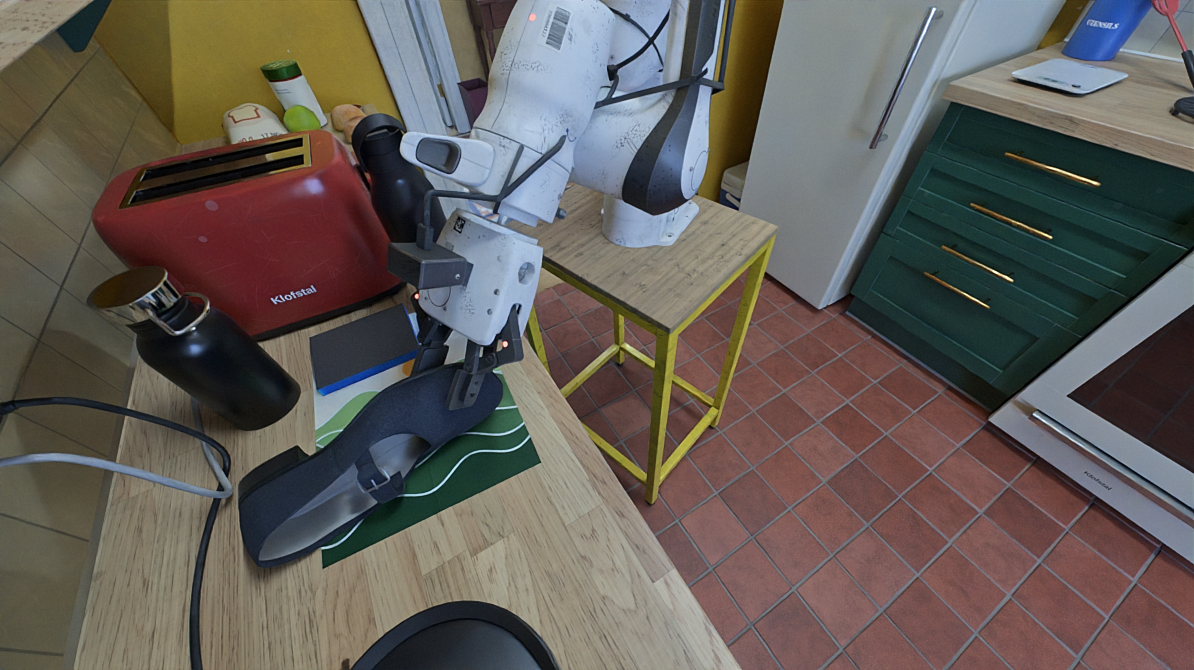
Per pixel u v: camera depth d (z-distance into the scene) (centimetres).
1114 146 90.7
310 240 50.4
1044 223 109.3
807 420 147.0
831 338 171.7
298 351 54.7
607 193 42.3
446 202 147.8
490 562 37.0
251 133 88.9
